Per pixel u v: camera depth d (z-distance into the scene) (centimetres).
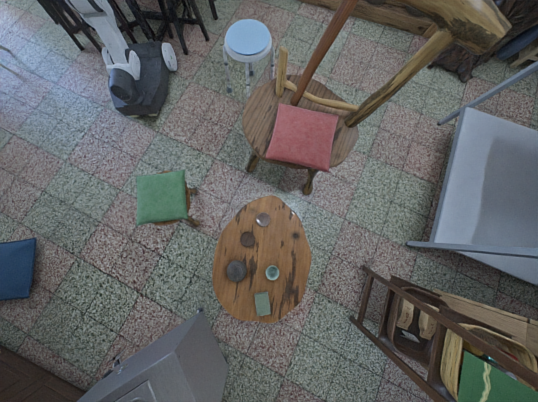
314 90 107.1
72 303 128.4
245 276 89.2
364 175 144.6
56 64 171.5
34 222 140.7
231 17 180.2
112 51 127.3
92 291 129.8
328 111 104.0
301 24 177.1
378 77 163.3
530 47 153.2
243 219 95.0
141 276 131.4
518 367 49.4
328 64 167.0
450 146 148.7
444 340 72.0
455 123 152.8
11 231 139.5
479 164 121.3
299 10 180.8
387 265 130.5
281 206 96.1
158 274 131.5
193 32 177.0
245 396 115.6
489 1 50.3
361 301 125.9
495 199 116.3
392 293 103.1
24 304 128.7
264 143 100.5
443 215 114.7
